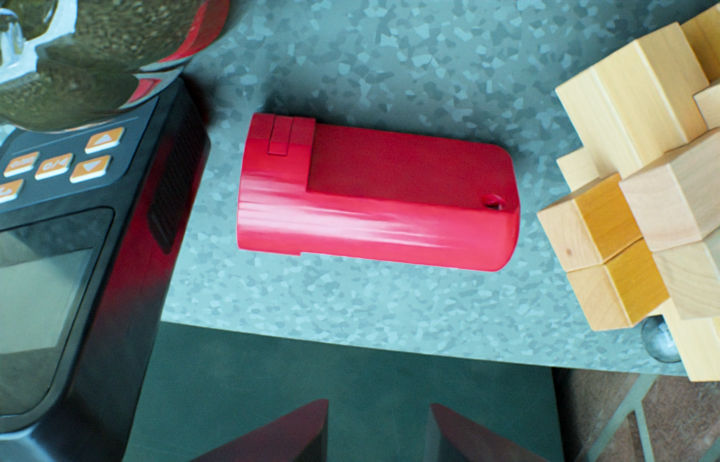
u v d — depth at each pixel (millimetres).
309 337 281
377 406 461
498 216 193
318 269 257
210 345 481
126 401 143
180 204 186
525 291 259
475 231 194
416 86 209
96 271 148
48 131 134
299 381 469
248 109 217
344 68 207
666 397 357
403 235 195
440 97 211
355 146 208
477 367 493
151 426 430
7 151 206
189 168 195
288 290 265
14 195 183
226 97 215
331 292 264
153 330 160
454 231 194
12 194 183
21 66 114
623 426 402
